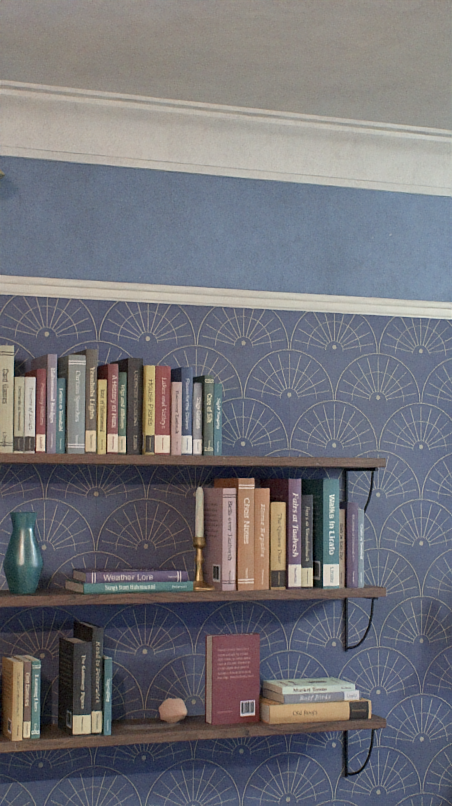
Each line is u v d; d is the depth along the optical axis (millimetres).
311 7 2853
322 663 3759
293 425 3764
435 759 3868
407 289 3913
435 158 3908
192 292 3651
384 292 3886
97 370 3465
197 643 3633
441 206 3966
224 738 3647
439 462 3921
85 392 3370
